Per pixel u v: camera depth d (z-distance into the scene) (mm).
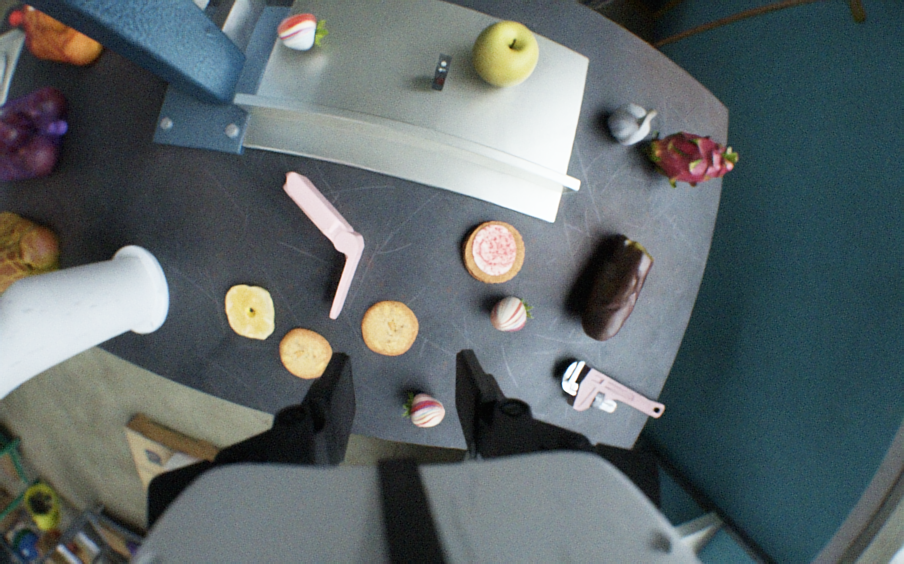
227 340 322
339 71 271
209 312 311
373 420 371
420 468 54
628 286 325
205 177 279
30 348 103
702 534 434
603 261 351
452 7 269
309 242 316
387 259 333
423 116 295
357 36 264
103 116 225
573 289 374
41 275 132
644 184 360
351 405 118
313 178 302
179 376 319
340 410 98
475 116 302
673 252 389
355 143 291
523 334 376
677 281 401
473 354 122
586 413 423
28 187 203
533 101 307
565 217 353
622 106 303
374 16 260
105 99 219
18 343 91
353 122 255
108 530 1011
